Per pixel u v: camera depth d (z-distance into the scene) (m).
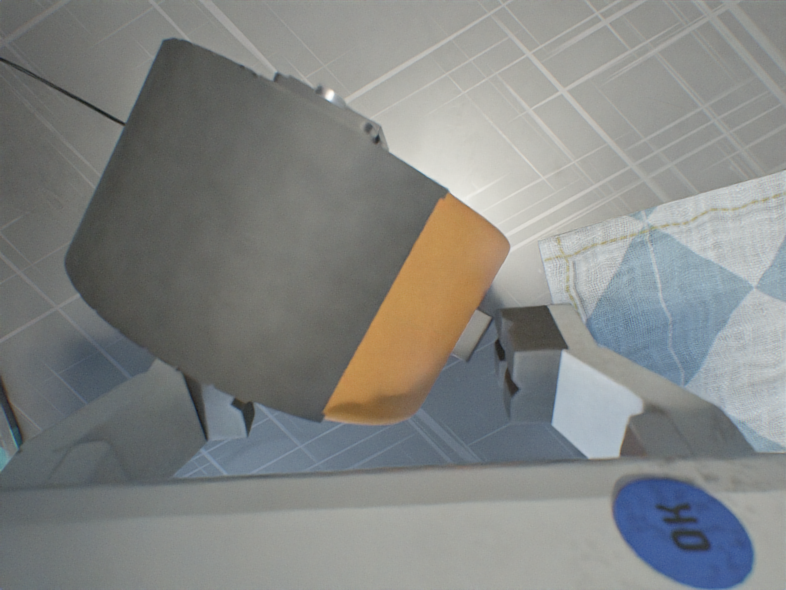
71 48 0.149
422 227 0.076
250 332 0.073
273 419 0.160
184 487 0.058
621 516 0.050
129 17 0.147
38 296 0.158
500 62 0.145
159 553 0.051
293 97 0.069
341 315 0.076
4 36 0.149
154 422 0.087
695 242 0.147
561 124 0.146
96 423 0.079
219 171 0.071
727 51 0.142
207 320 0.073
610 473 0.056
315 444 0.160
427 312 0.083
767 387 0.152
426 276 0.080
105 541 0.052
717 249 0.147
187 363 0.074
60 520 0.055
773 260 0.147
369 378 0.082
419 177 0.073
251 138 0.070
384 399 0.086
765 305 0.149
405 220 0.074
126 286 0.076
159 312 0.074
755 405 0.152
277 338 0.074
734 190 0.145
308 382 0.077
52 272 0.157
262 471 0.162
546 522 0.051
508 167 0.148
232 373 0.074
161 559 0.050
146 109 0.080
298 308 0.074
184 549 0.051
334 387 0.079
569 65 0.144
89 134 0.152
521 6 0.143
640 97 0.144
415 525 0.051
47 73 0.150
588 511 0.051
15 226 0.156
